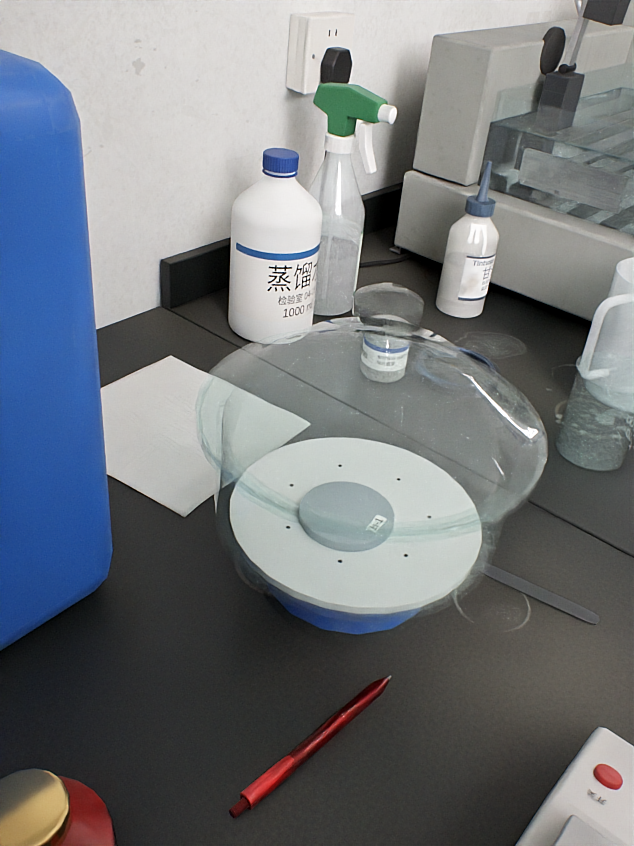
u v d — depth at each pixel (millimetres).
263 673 541
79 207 418
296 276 870
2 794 357
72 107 398
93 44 760
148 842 441
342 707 524
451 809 473
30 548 494
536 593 624
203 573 612
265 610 587
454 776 491
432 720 522
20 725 492
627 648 589
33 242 402
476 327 1002
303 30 933
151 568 611
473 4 1221
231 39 886
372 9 1046
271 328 899
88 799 388
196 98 884
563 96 1036
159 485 690
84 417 482
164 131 869
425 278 1113
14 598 502
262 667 545
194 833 447
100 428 506
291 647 561
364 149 883
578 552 671
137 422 762
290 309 891
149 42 806
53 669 528
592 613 612
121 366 848
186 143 900
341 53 953
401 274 1116
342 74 970
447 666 560
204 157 930
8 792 358
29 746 481
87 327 457
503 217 1015
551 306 1075
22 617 515
